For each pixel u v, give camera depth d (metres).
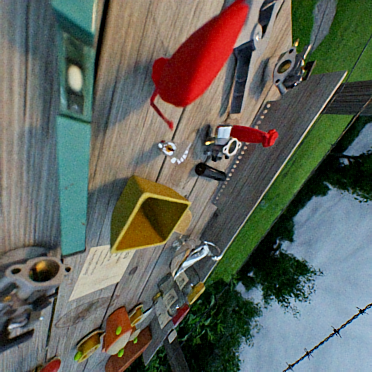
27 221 0.139
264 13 0.185
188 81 0.086
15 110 0.100
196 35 0.087
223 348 5.608
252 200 0.388
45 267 0.147
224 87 0.218
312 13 1.383
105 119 0.138
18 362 0.234
